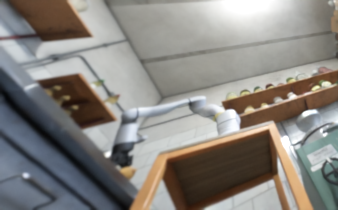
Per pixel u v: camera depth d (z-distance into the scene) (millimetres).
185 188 522
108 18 1636
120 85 1519
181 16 1975
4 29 858
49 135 412
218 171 557
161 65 2043
